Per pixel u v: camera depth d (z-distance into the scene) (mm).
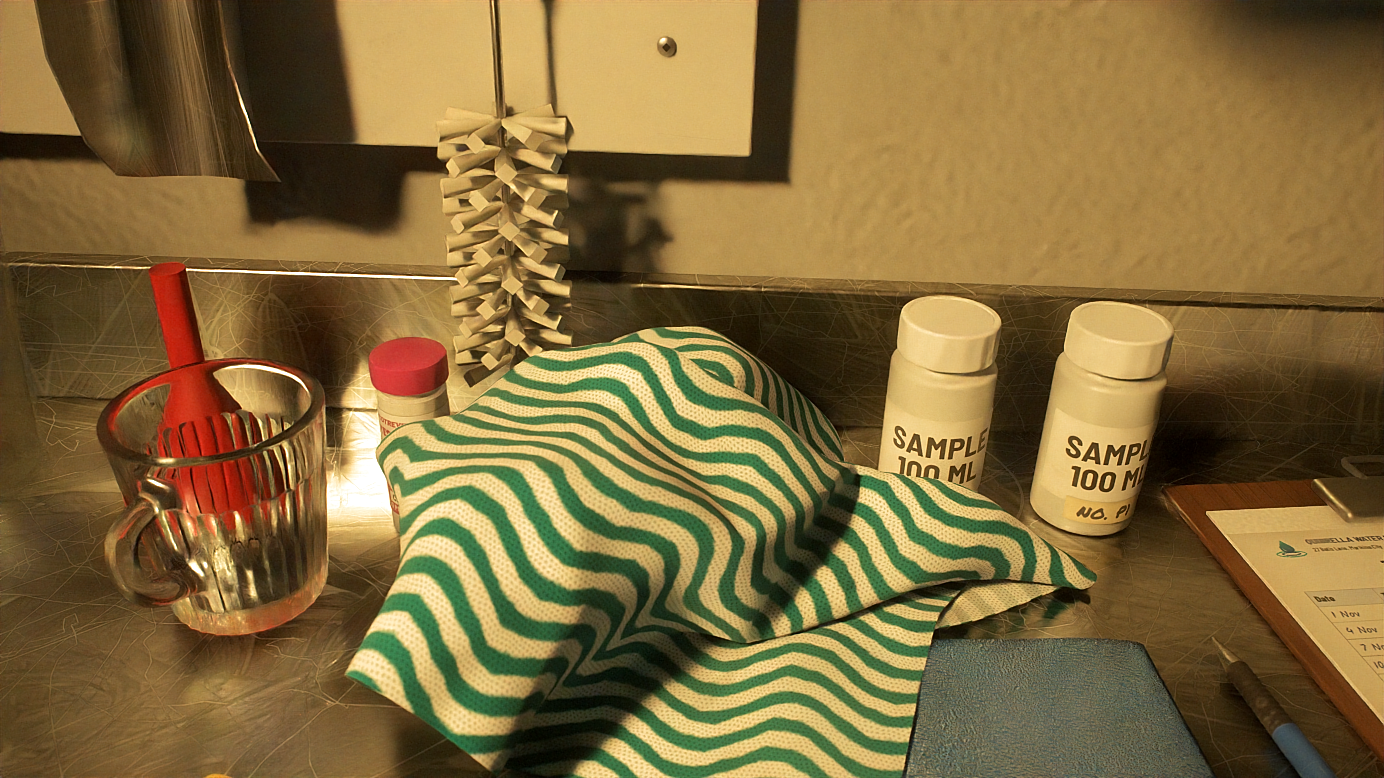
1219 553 519
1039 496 544
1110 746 413
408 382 480
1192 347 587
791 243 588
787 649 451
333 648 458
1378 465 594
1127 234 579
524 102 526
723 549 411
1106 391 498
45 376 618
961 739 415
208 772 401
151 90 507
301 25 512
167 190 584
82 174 582
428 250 596
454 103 527
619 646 435
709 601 427
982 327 498
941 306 516
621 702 433
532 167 520
